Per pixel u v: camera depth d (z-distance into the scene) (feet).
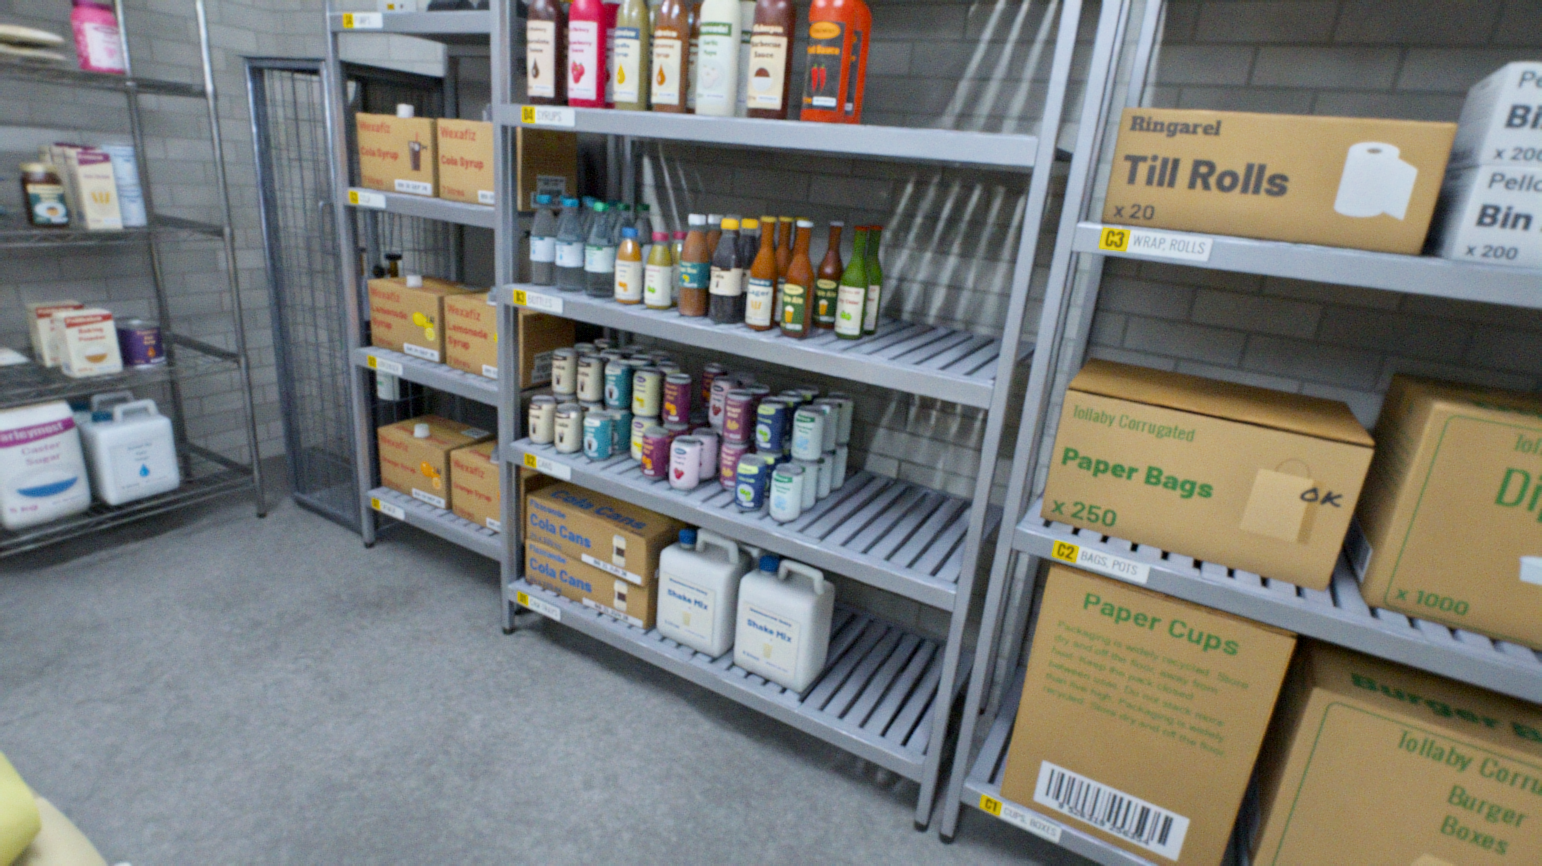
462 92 7.997
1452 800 3.986
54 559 7.653
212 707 5.927
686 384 6.096
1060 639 4.610
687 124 5.020
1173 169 3.898
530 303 6.031
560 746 5.861
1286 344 5.115
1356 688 4.212
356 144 9.081
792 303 5.088
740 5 5.123
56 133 7.824
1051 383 5.766
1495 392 4.154
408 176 7.049
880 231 5.297
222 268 9.408
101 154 6.953
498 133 5.811
